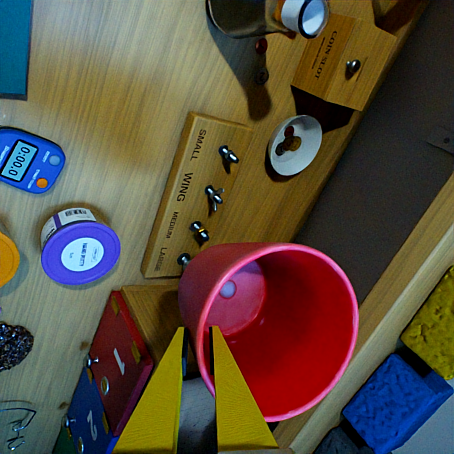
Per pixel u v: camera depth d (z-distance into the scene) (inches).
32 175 16.80
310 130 24.17
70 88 16.24
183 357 7.91
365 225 23.07
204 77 19.02
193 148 19.84
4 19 13.47
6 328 20.81
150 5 16.03
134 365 20.34
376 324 10.94
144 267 23.20
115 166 19.24
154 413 6.24
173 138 20.02
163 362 7.67
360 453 13.53
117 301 22.85
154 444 5.61
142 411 6.29
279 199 26.86
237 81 20.07
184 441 24.80
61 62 15.54
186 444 25.20
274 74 20.98
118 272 23.14
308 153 24.86
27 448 27.98
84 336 24.65
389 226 21.90
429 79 20.82
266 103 21.78
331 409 12.87
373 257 22.51
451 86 19.91
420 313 11.57
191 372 20.88
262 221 27.24
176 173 20.33
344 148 24.28
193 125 19.14
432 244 9.94
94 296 23.23
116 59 16.52
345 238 24.07
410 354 13.33
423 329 11.52
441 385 12.43
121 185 20.00
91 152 18.22
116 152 18.86
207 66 18.78
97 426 23.41
